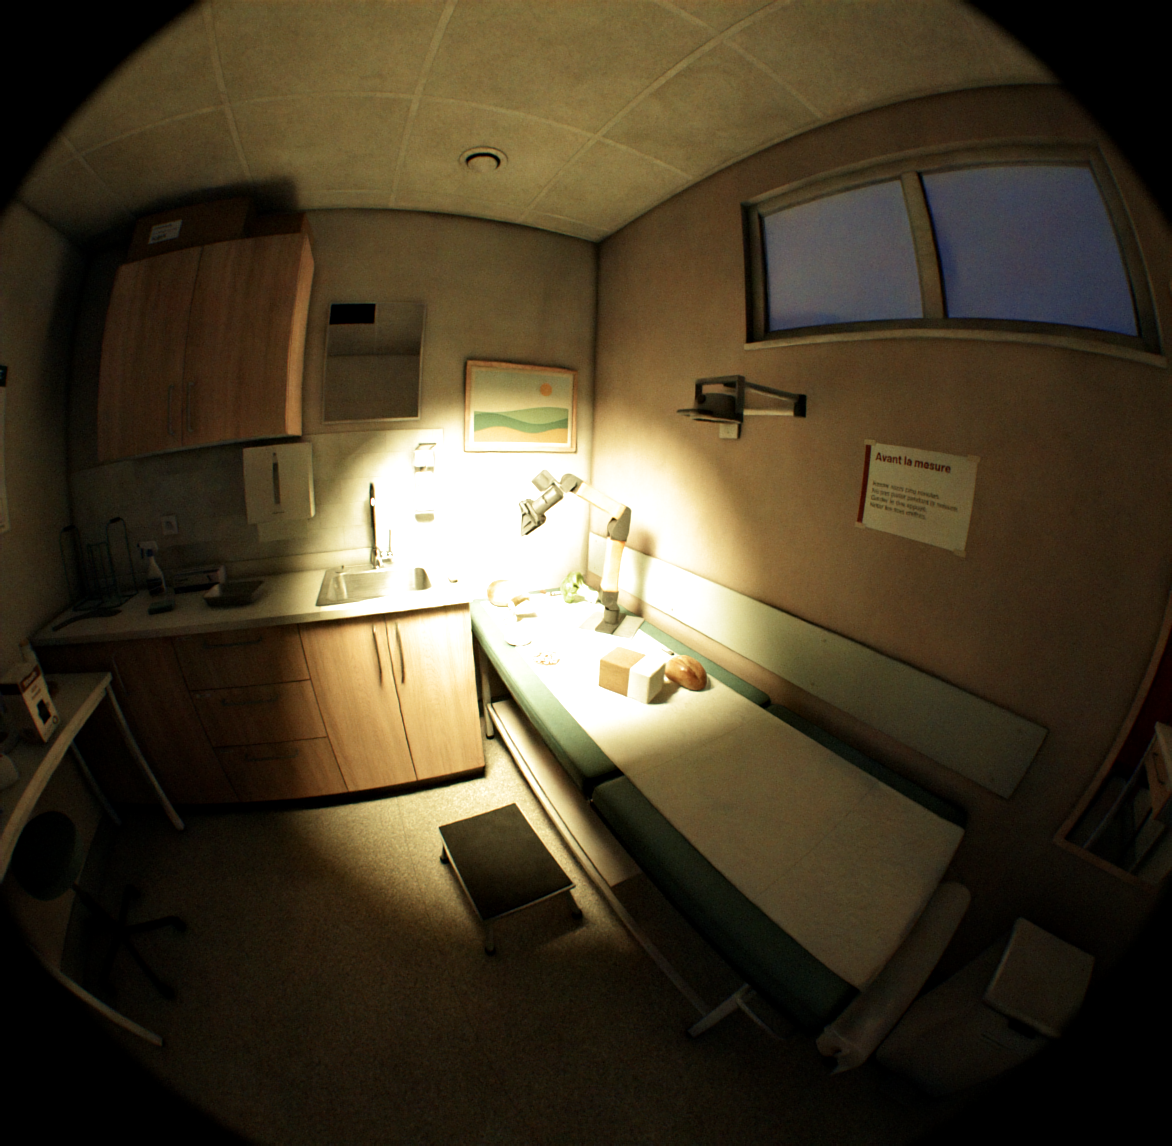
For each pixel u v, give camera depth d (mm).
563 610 1767
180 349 801
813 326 939
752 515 1203
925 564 731
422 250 1367
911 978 303
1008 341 451
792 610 1097
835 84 414
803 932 413
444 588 1379
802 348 944
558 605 1819
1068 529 408
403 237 1307
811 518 1015
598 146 931
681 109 696
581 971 796
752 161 865
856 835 590
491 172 1067
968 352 547
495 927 933
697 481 1401
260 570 1382
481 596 1932
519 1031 581
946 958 445
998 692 553
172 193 534
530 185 1188
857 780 743
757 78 493
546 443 1886
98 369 746
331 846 1112
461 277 1488
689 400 1380
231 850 912
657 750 921
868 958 322
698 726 1010
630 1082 423
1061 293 309
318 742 1210
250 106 371
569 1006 675
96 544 841
